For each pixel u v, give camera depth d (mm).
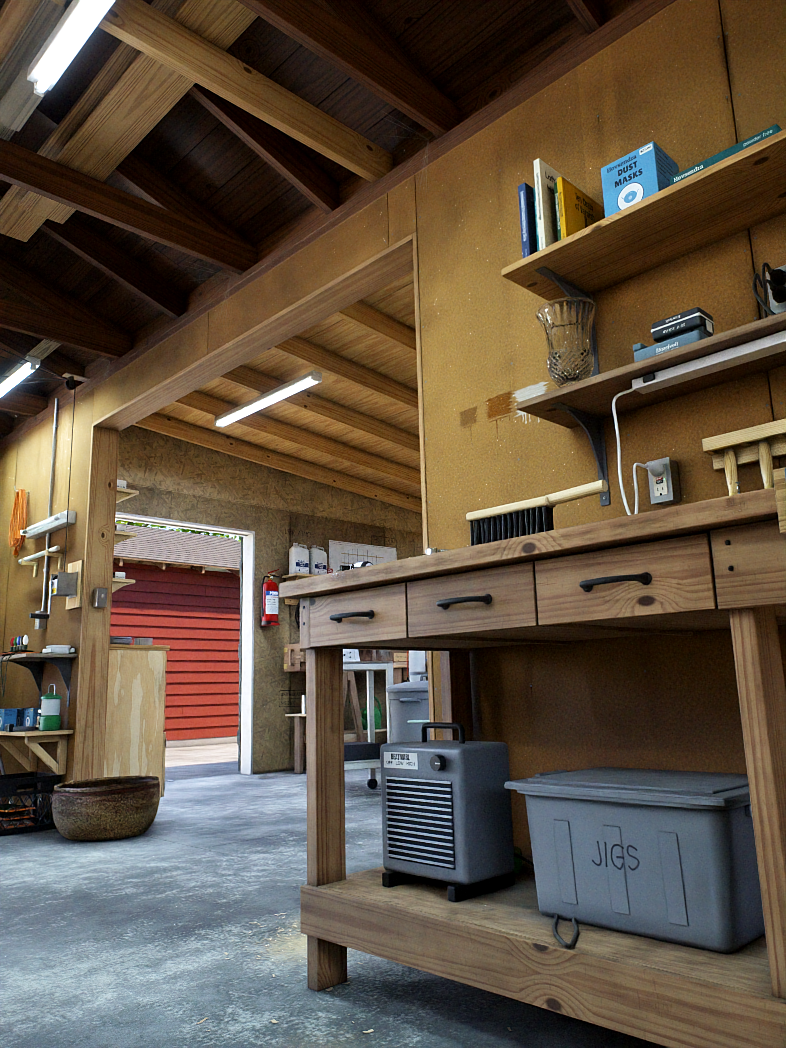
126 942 2173
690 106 2041
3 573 5317
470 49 2618
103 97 2743
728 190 1740
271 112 2603
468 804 1687
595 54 2282
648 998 1214
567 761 2062
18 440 5430
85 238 3743
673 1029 1181
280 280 3324
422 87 2638
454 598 1537
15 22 2425
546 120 2384
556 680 2116
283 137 3057
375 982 1819
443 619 1610
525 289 2361
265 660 7012
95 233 3784
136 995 1781
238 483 7124
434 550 1758
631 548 1328
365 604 1784
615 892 1416
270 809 4635
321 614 1892
